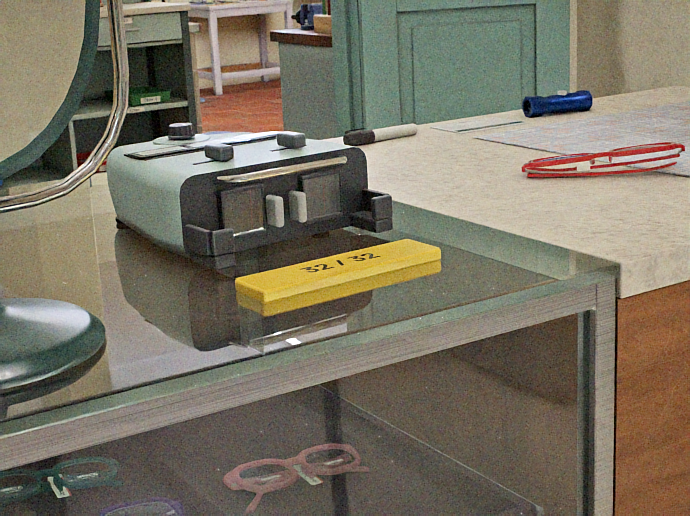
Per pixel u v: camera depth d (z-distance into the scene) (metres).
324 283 0.728
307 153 0.838
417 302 0.962
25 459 0.566
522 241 0.835
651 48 2.955
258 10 8.887
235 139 0.898
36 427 0.567
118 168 0.869
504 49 2.827
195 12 8.891
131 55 4.512
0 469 0.561
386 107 2.812
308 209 0.841
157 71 4.523
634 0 2.973
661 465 0.820
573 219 0.870
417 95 2.821
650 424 0.805
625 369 0.781
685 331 0.805
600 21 3.086
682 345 0.807
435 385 0.962
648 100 1.424
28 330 0.624
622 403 0.786
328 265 0.750
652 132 1.196
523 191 0.970
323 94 3.154
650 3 2.931
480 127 1.280
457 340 0.698
